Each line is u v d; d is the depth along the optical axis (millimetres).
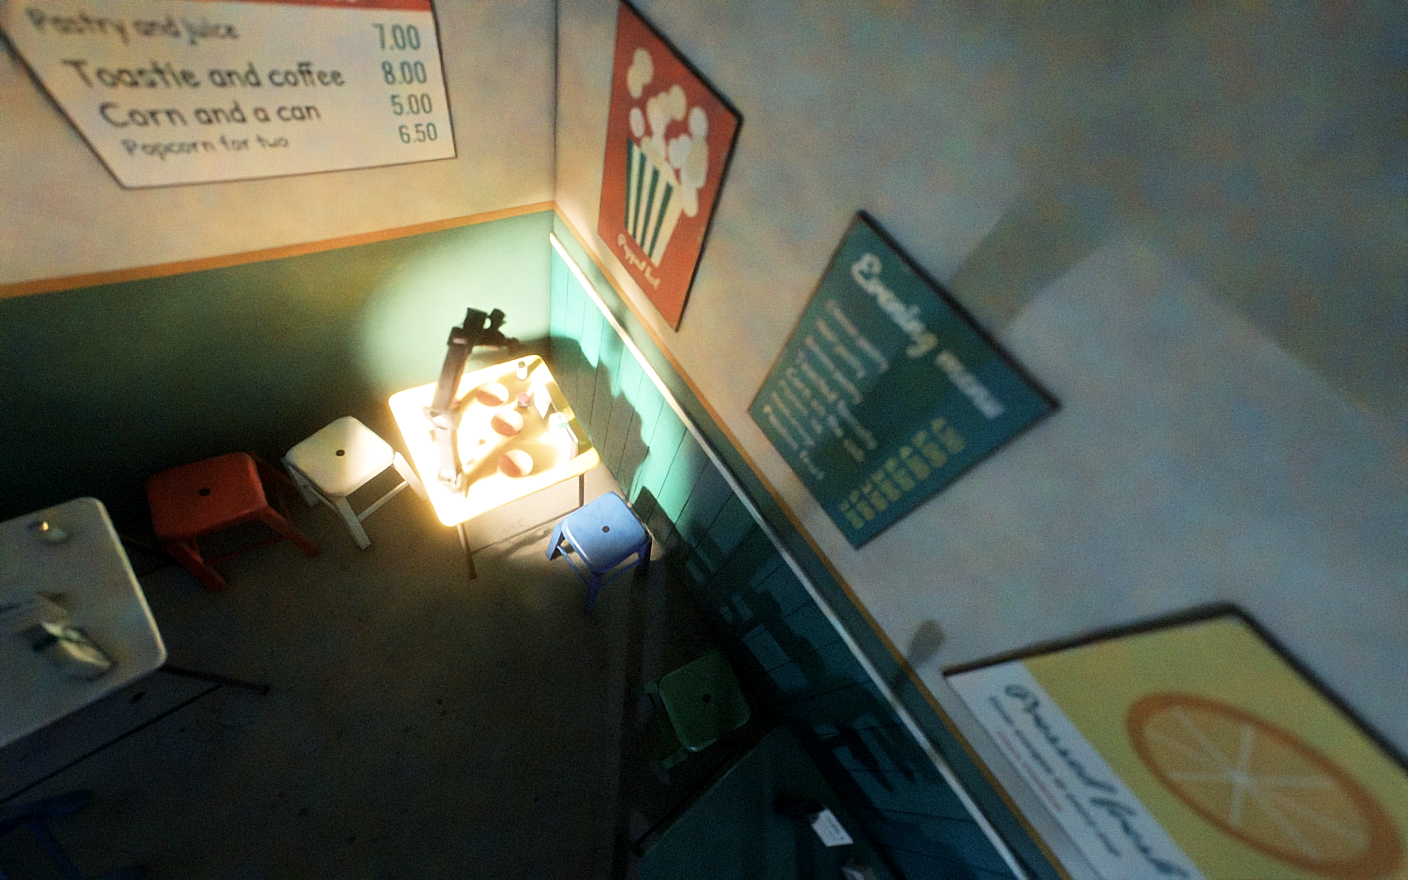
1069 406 905
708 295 1585
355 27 1386
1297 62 596
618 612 2558
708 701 2040
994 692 1294
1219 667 881
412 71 1522
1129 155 721
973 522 1157
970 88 834
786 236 1251
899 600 1455
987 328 962
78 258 1469
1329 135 598
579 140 1810
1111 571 963
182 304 1685
